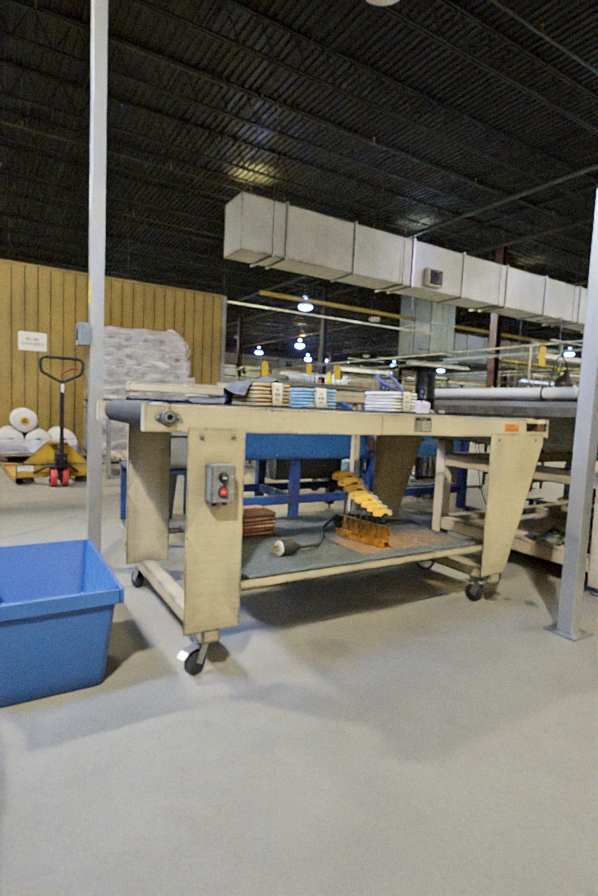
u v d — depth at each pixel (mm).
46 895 863
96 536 2493
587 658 1812
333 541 2062
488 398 2822
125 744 1251
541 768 1232
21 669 1376
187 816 1041
